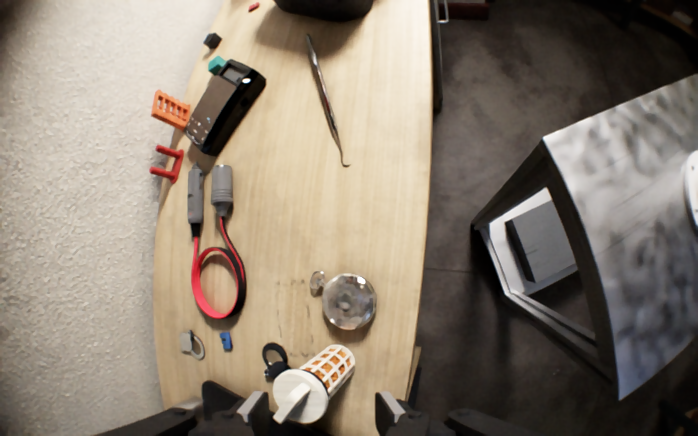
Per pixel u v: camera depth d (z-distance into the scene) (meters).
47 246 0.176
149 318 0.335
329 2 0.231
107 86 0.229
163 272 0.314
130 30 0.230
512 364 0.885
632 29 0.735
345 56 0.259
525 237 0.706
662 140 0.176
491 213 0.599
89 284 0.237
